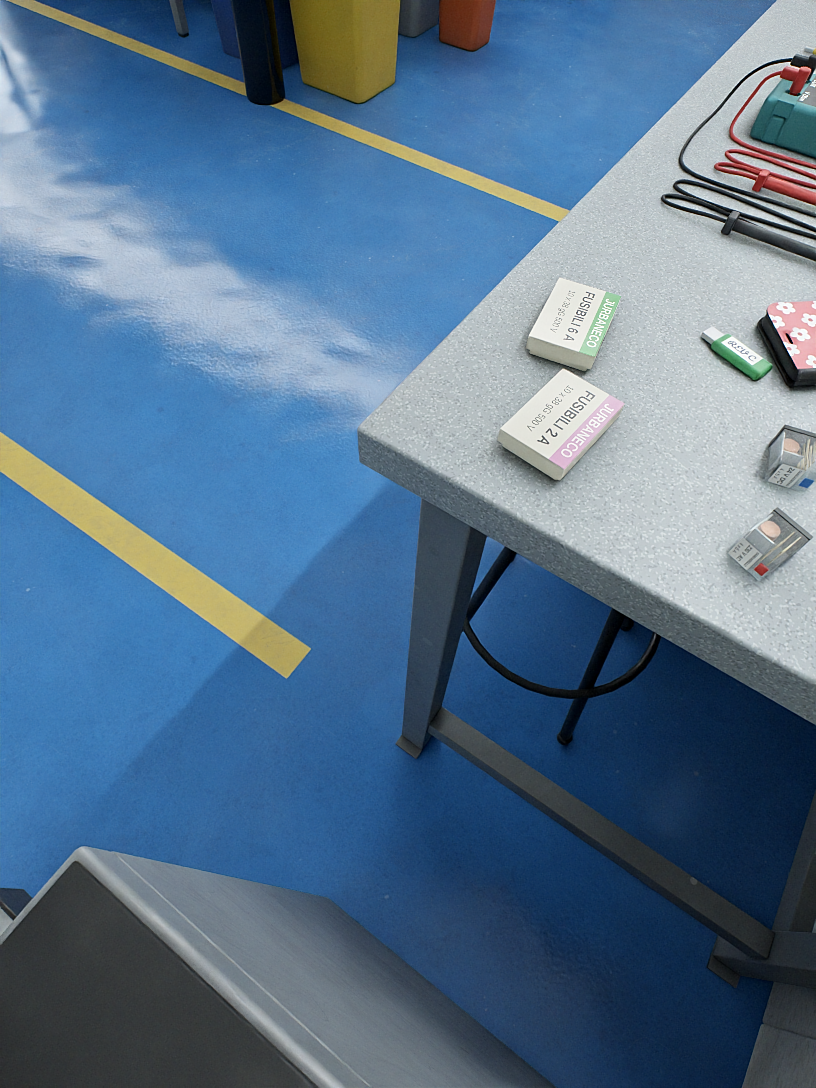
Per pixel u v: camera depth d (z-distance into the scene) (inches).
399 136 93.99
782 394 18.23
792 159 24.99
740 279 21.01
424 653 30.77
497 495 16.01
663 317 19.86
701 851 44.03
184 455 61.06
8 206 81.66
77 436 61.89
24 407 63.66
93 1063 6.93
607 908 42.03
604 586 15.61
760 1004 39.53
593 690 40.69
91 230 79.51
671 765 47.05
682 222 22.65
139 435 62.20
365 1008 12.76
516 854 43.57
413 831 44.14
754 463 16.83
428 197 85.72
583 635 52.38
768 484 16.47
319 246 79.21
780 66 29.67
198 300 73.09
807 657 13.94
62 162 87.49
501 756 40.14
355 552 55.91
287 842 43.53
